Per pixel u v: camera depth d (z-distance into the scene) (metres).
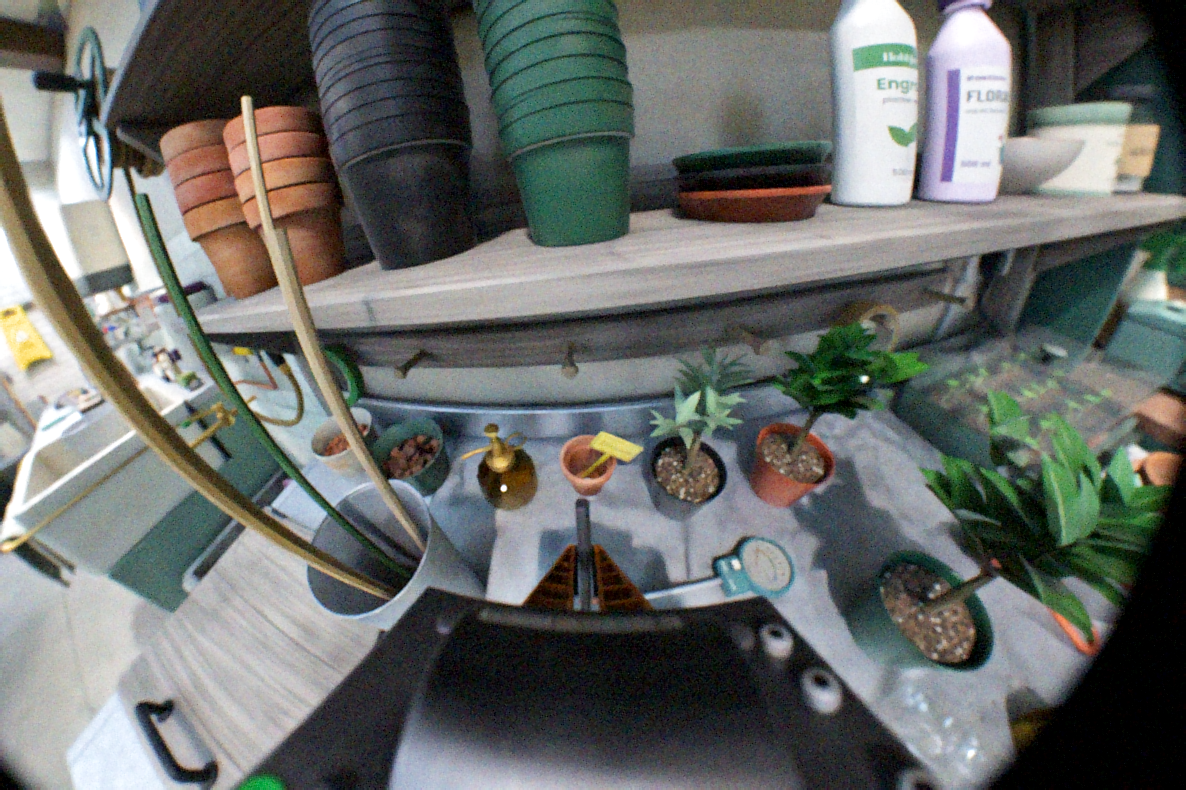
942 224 0.055
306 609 0.163
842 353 0.145
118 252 0.645
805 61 0.175
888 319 0.162
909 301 0.190
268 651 0.115
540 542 0.245
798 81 0.186
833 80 0.107
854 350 0.137
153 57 0.117
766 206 0.113
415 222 0.167
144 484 0.378
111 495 0.291
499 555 0.237
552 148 0.124
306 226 0.196
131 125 0.163
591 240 0.140
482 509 0.299
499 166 0.300
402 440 0.400
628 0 0.202
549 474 0.336
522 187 0.153
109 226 0.606
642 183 0.244
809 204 0.103
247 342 0.319
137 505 0.341
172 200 0.461
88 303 1.150
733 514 0.208
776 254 0.081
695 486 0.211
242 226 0.224
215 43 0.145
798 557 0.139
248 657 0.104
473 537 0.262
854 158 0.110
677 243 0.111
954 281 0.180
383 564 0.176
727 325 0.268
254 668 0.097
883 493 0.138
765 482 0.202
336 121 0.139
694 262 0.090
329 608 0.089
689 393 0.200
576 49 0.099
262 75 0.220
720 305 0.273
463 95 0.176
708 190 0.139
